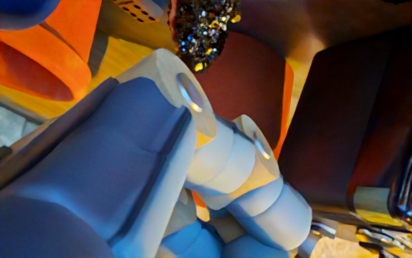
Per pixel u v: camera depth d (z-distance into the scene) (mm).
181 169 59
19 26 99
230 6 226
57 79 357
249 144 91
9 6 100
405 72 287
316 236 351
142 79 68
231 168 87
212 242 109
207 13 220
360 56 324
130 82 68
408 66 288
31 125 541
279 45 389
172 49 471
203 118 74
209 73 374
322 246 794
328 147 310
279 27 364
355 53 329
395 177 261
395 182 260
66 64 292
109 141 52
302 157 325
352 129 300
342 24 333
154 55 71
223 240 114
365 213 272
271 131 378
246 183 96
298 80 435
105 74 497
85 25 314
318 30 349
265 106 377
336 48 348
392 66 297
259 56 386
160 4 398
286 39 377
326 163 305
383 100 290
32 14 102
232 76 373
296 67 413
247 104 369
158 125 62
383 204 260
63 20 295
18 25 99
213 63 378
